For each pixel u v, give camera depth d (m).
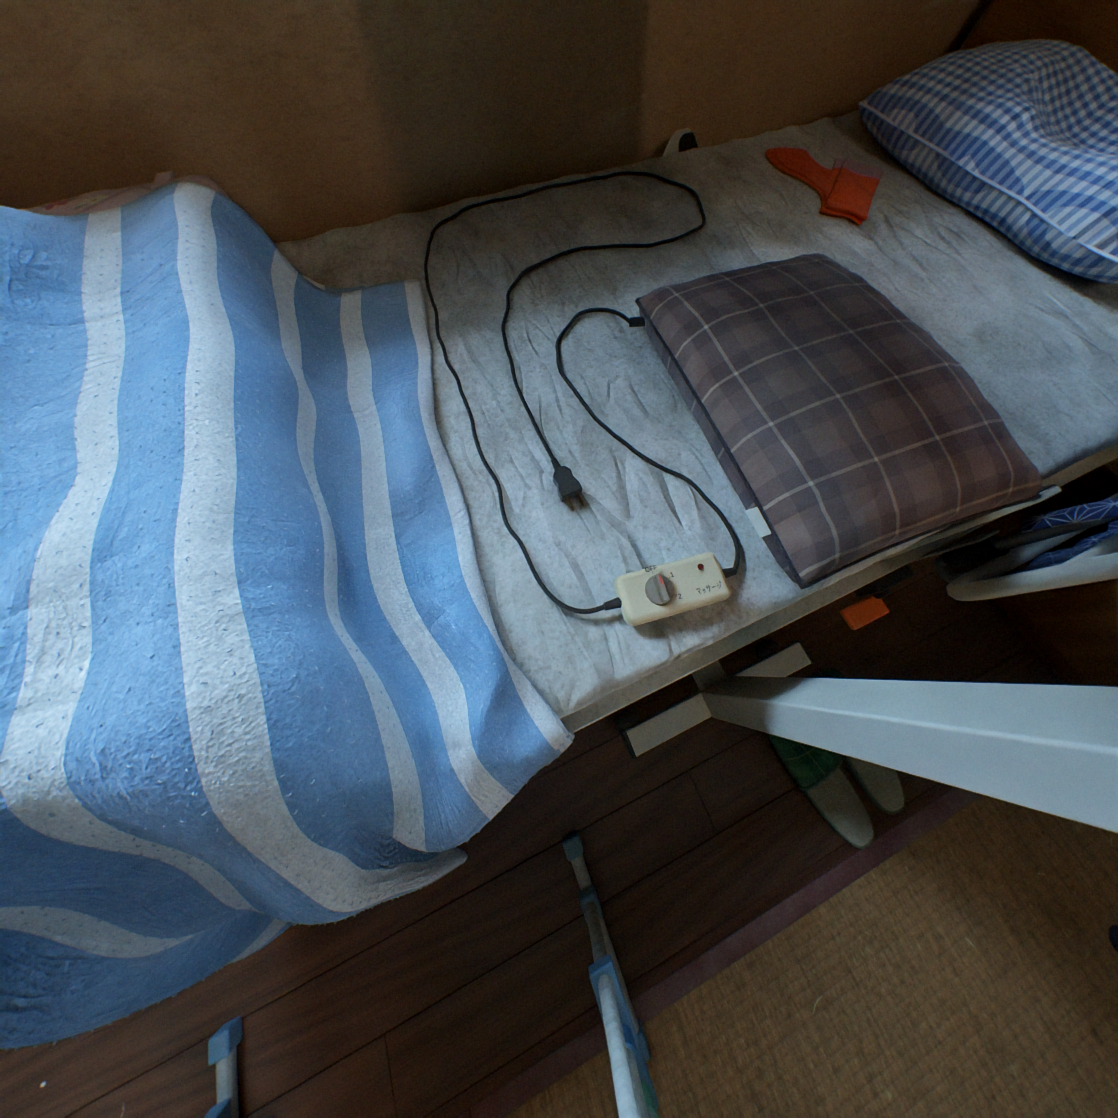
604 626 0.346
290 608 0.225
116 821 0.178
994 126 0.544
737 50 0.651
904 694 0.289
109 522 0.219
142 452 0.242
